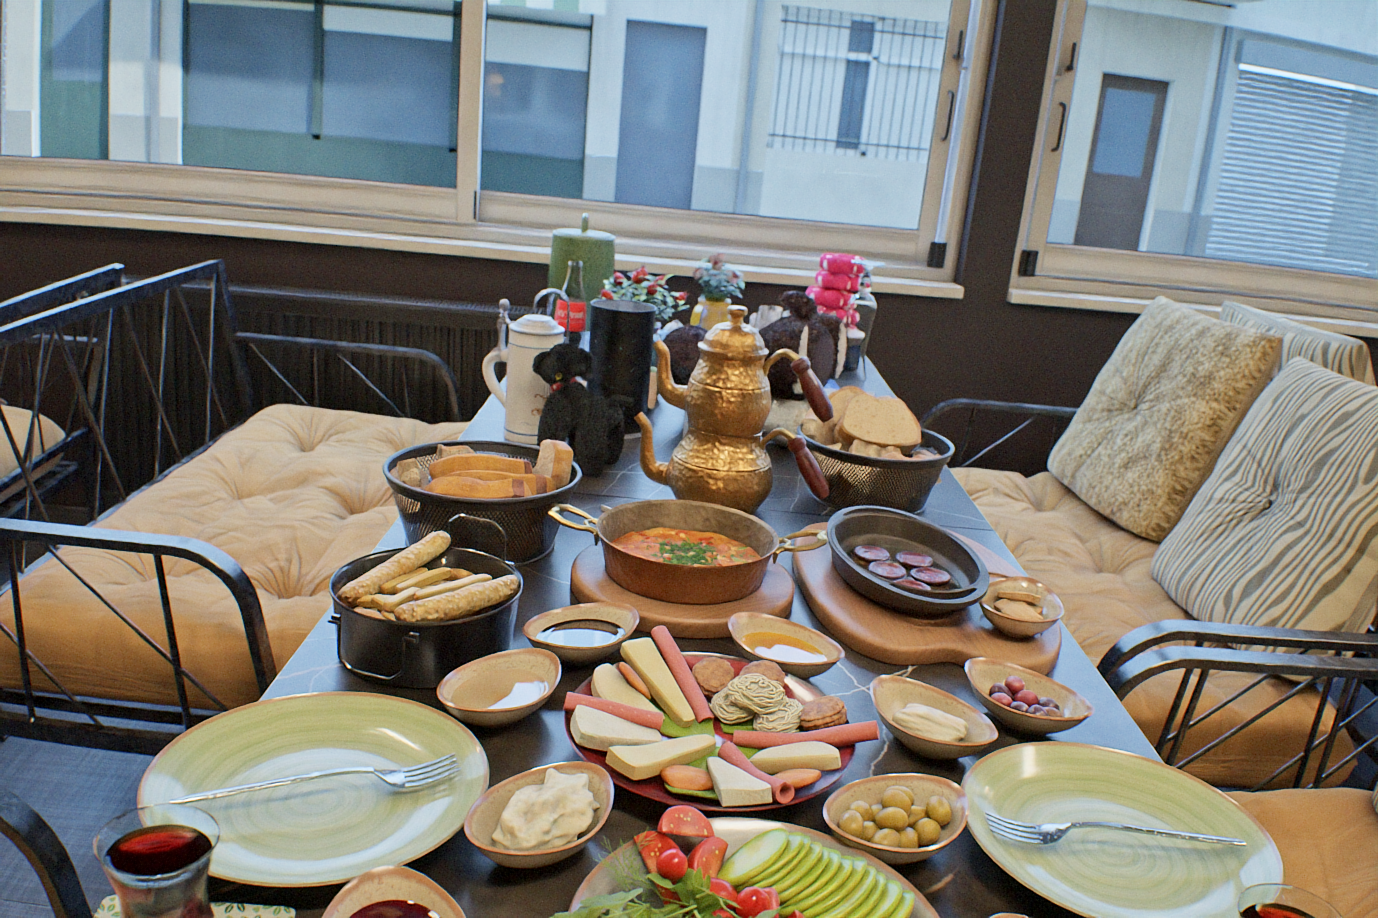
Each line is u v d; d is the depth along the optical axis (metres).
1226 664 1.391
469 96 2.798
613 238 2.431
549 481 1.198
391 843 0.720
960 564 1.227
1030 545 2.180
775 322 1.734
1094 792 0.855
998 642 1.073
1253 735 1.590
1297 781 1.555
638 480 1.510
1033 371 3.045
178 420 2.787
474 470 1.170
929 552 1.273
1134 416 2.357
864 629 1.072
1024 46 2.793
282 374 2.768
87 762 1.985
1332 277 3.098
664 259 2.912
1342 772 1.598
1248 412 1.993
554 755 0.849
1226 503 1.891
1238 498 1.872
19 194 2.770
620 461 1.586
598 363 1.675
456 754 0.806
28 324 1.817
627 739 0.830
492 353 1.652
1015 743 0.932
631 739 0.832
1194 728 1.590
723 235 2.984
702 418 1.351
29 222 2.710
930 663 1.057
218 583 1.699
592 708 0.854
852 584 1.153
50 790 1.887
